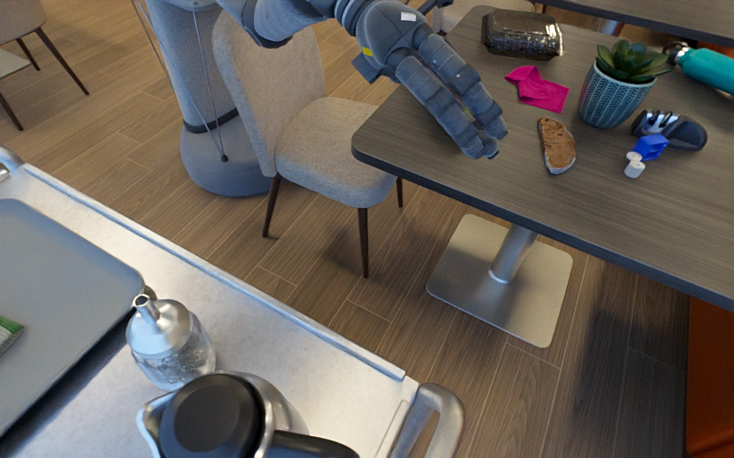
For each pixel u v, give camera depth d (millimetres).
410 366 1363
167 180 1890
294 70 1387
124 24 2863
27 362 484
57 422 448
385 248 1675
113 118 2177
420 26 407
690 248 757
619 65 901
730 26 1373
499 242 1697
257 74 1221
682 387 1344
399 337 1428
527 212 803
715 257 745
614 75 891
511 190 842
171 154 2006
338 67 2574
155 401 287
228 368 491
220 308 541
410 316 1481
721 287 704
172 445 254
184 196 1829
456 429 390
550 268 1621
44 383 468
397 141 933
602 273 1626
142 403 463
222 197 1832
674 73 1164
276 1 623
